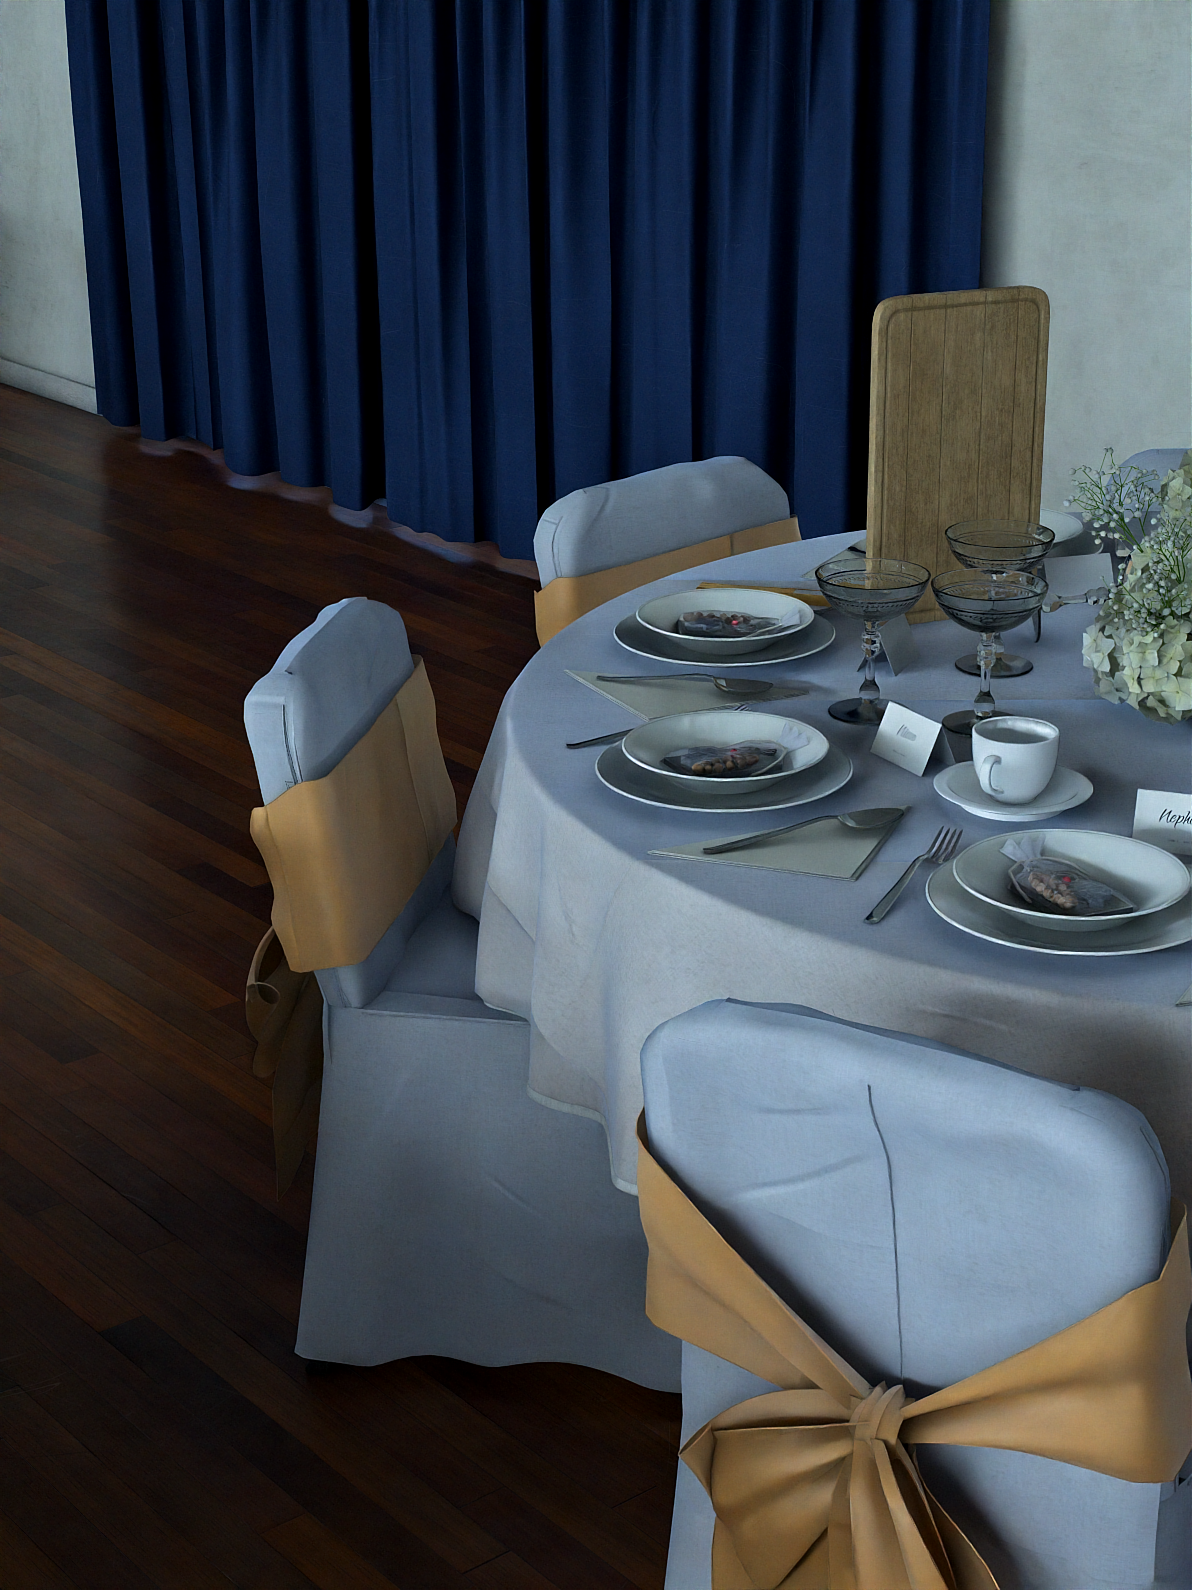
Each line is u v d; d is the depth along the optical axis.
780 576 3.264
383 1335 2.918
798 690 2.838
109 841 4.478
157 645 5.518
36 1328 3.048
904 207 4.803
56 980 3.950
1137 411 4.635
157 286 6.977
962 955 2.192
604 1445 2.820
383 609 2.995
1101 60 4.520
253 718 2.701
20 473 6.951
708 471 3.545
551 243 5.615
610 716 2.772
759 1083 1.951
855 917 2.269
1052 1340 1.886
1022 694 2.827
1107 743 2.678
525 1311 2.888
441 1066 2.791
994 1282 1.937
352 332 6.259
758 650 2.945
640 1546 2.657
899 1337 2.021
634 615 3.049
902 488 3.003
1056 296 4.719
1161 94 4.438
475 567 6.055
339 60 6.059
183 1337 3.027
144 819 4.573
